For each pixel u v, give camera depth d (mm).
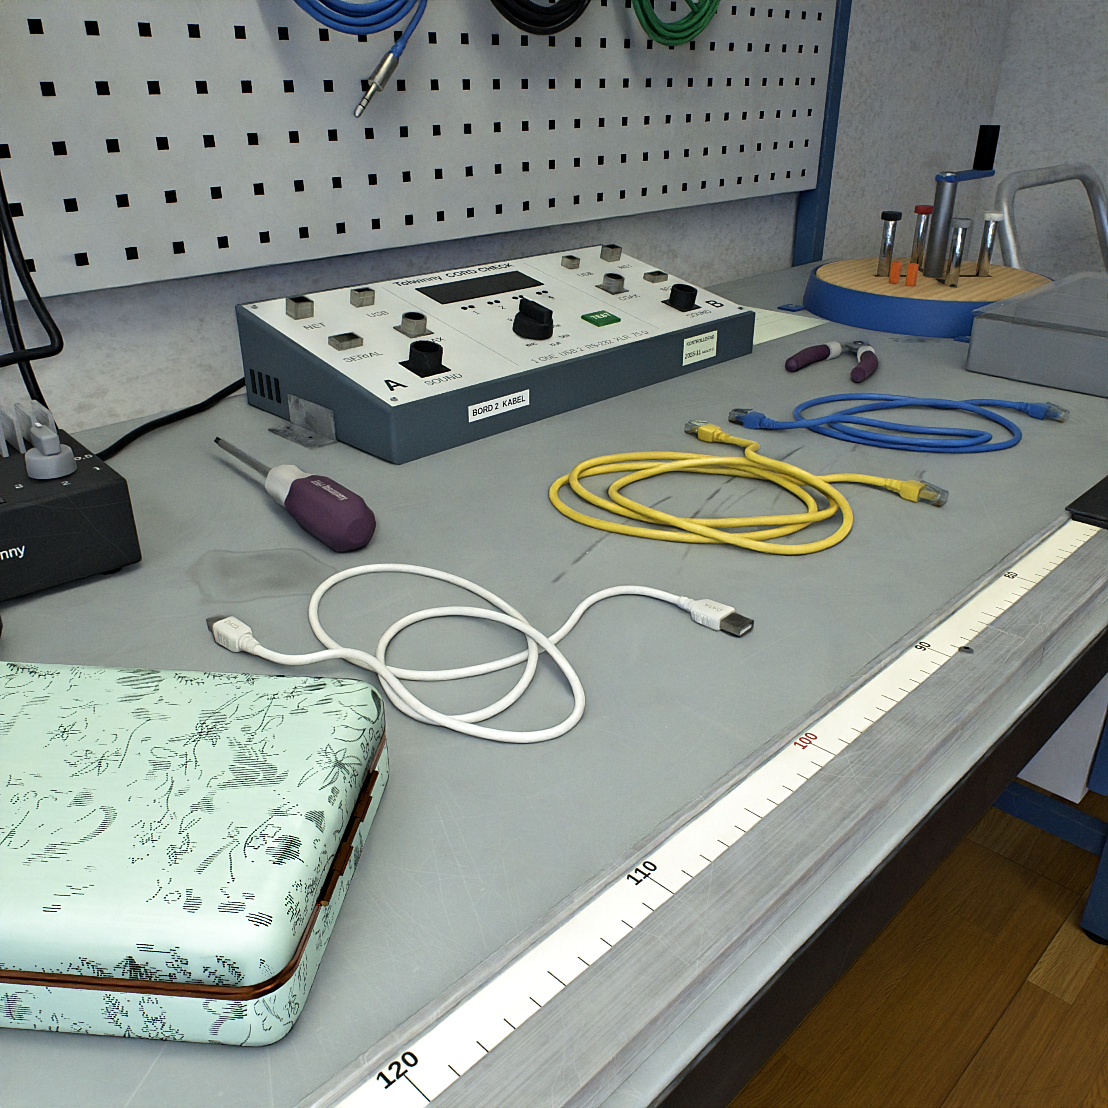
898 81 1536
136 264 760
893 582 537
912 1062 1278
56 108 689
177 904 264
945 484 665
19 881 271
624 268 1006
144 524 605
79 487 513
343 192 869
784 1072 1265
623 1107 265
